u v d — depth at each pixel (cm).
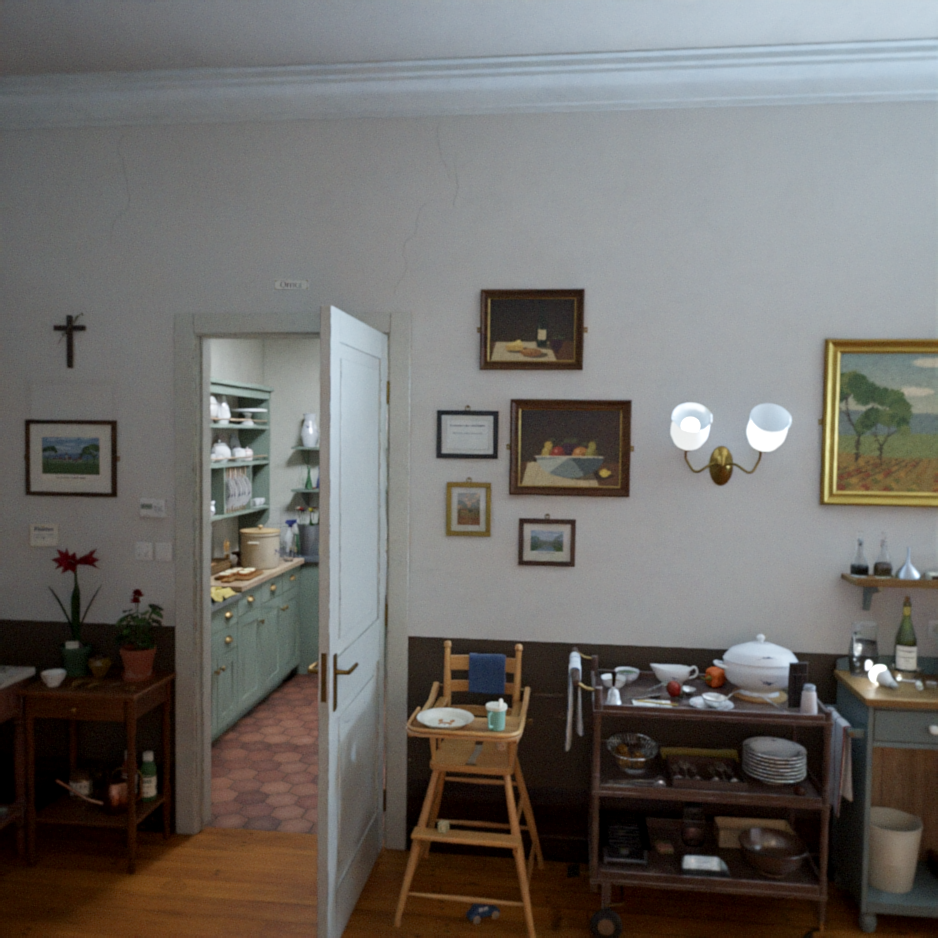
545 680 372.8
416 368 373.5
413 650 379.3
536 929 322.3
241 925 322.5
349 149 372.8
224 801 430.6
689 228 356.9
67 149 388.4
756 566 359.8
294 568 638.7
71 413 393.9
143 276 386.7
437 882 355.2
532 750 374.8
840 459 352.9
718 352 357.7
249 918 327.2
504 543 372.3
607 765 340.2
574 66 347.5
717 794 310.1
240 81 365.8
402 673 378.7
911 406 348.6
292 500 709.2
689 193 356.3
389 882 354.8
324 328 287.7
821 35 326.1
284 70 360.9
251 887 349.5
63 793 401.5
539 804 373.8
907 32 322.8
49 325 393.3
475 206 367.3
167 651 393.4
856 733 321.5
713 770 334.5
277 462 709.3
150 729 396.1
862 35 325.7
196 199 382.1
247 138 378.1
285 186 377.0
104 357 390.7
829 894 349.8
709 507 361.0
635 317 361.2
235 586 530.6
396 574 377.1
